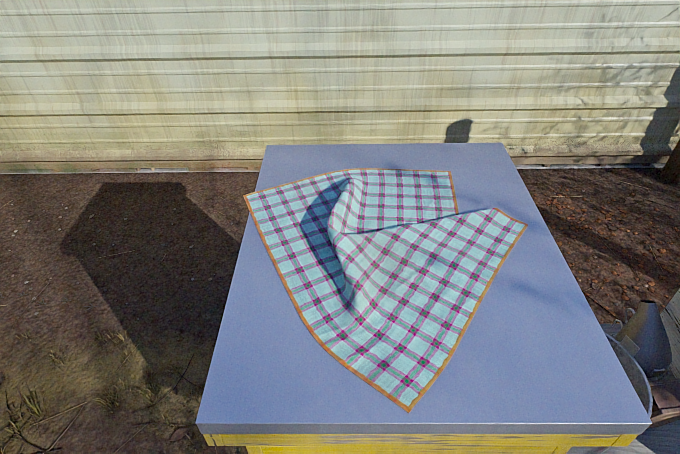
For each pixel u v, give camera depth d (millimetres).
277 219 699
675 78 2326
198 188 2608
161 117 2497
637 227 2278
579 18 2133
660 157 2643
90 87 2384
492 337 527
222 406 468
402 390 476
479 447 556
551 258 625
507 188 753
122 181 2680
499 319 547
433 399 469
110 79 2354
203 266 2118
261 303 572
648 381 900
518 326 538
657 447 978
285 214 708
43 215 2438
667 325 1149
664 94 2385
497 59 2268
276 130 2547
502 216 691
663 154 2597
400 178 779
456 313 553
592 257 2119
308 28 2171
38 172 2754
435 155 837
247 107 2424
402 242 641
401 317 550
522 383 482
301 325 545
